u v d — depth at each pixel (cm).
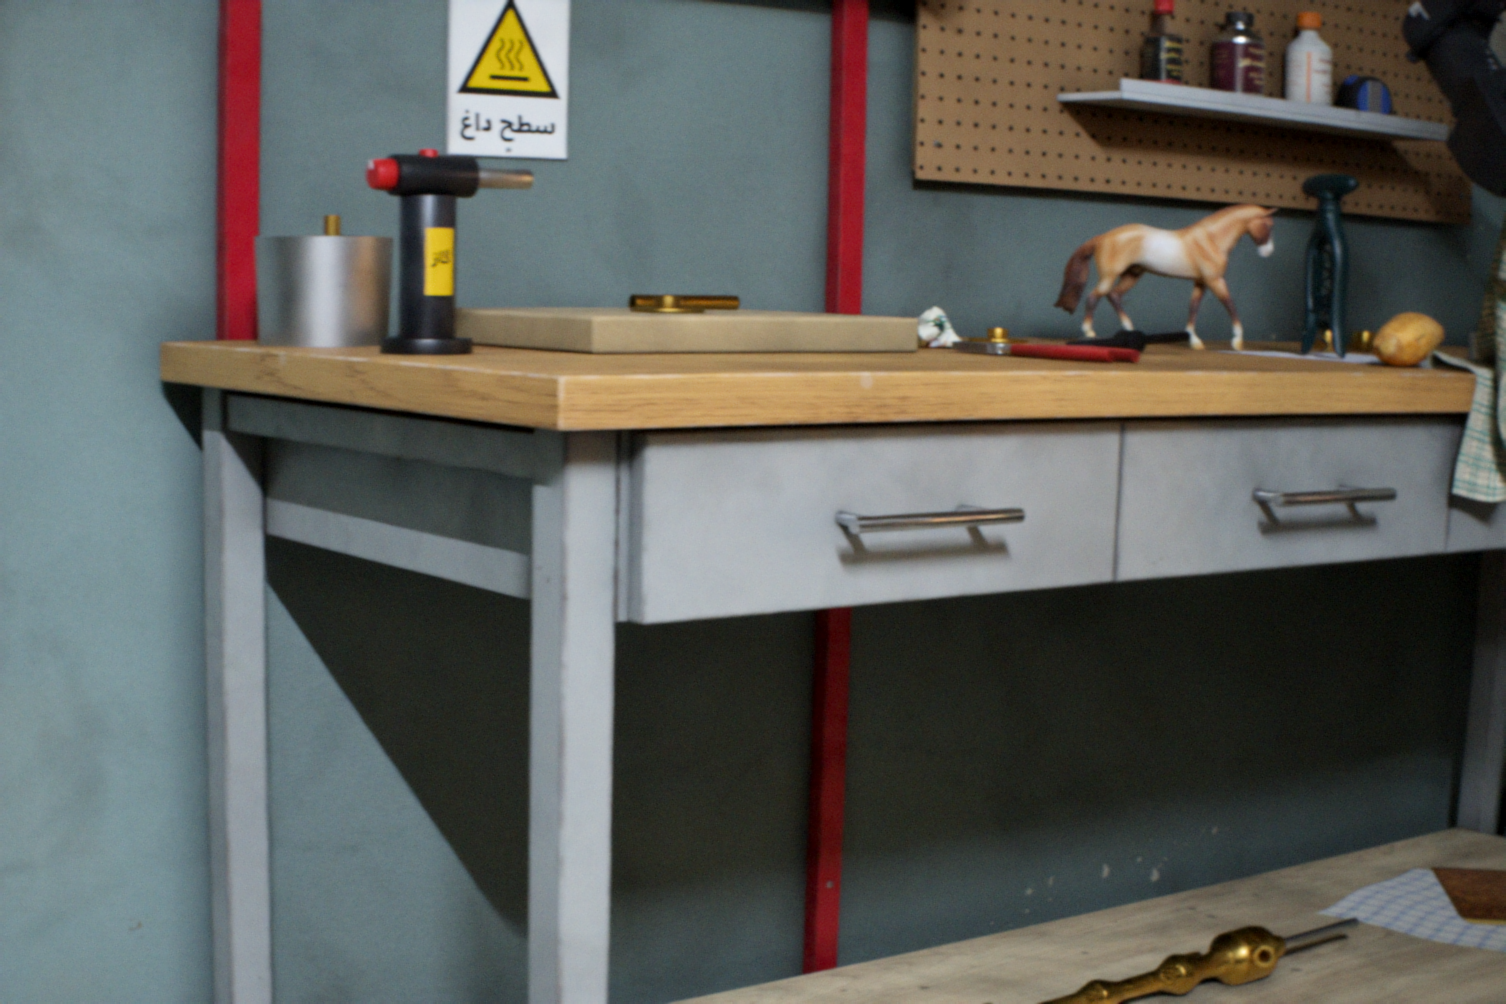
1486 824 295.5
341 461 173.1
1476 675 292.9
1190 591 263.5
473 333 178.0
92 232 180.9
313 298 172.3
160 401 187.1
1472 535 191.0
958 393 150.5
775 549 146.6
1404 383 178.5
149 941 195.1
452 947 213.2
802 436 146.3
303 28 188.1
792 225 221.0
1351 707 285.6
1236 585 268.1
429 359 152.4
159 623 190.6
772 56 216.1
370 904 207.3
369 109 193.1
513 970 217.6
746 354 170.1
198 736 194.5
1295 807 282.4
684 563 142.7
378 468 168.0
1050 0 232.5
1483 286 288.2
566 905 144.5
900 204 228.3
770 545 146.4
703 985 231.4
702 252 215.5
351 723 202.9
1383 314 276.4
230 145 184.1
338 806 203.6
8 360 178.9
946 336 193.2
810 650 231.7
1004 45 229.9
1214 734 270.5
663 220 212.3
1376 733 289.8
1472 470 186.2
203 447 185.4
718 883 230.2
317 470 176.7
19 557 182.4
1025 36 231.3
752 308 220.0
